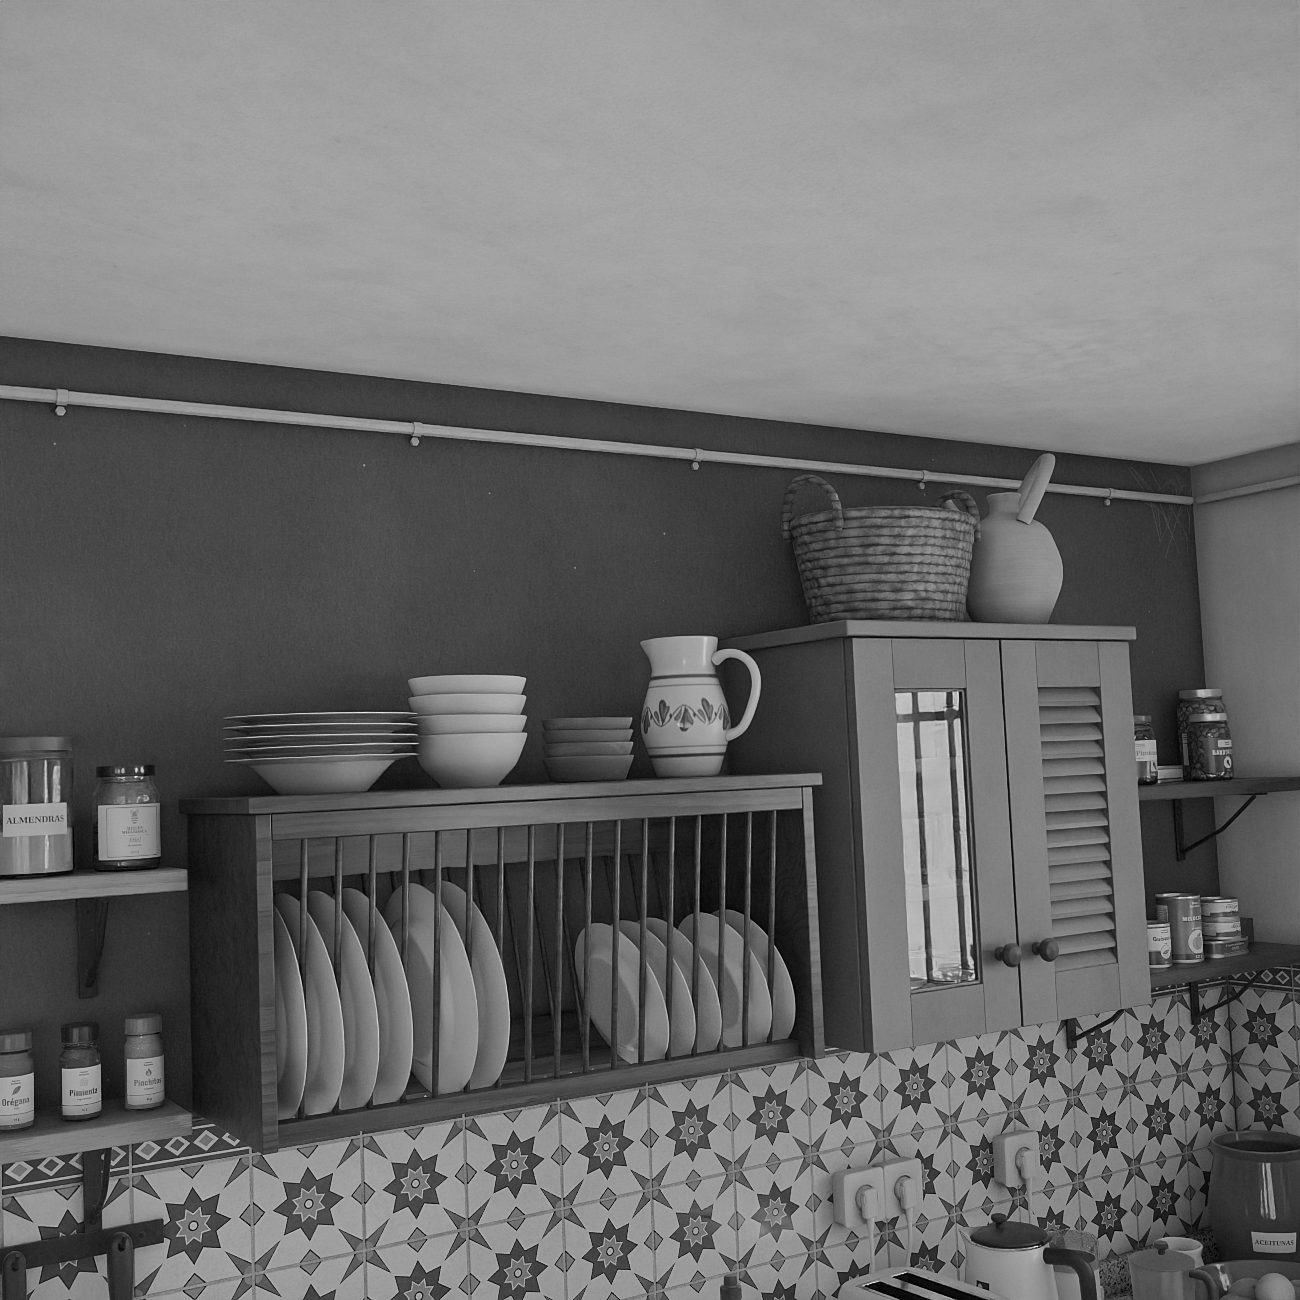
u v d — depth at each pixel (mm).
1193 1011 2766
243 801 1620
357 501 2002
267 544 1931
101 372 1839
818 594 2203
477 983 1766
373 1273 1908
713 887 2184
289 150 1293
